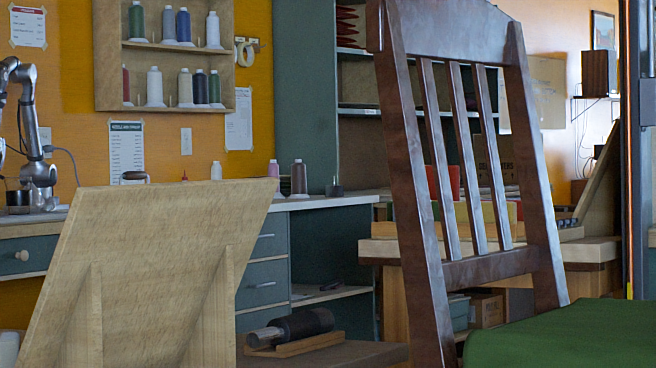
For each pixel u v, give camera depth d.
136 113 5.487
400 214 1.710
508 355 1.645
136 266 1.807
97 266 1.727
